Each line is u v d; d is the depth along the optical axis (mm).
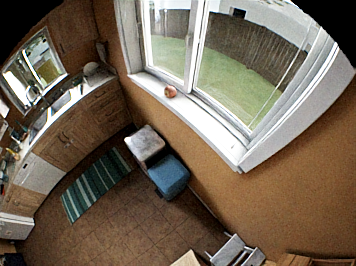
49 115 820
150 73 750
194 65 480
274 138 300
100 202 1459
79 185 1506
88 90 910
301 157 254
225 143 570
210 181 947
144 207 1472
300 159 261
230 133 592
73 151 1321
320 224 246
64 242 1215
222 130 595
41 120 881
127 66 685
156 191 1478
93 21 349
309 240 321
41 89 697
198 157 859
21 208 876
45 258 1031
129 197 1501
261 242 796
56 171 1253
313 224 284
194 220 1445
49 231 1225
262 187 495
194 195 1541
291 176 323
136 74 760
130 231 1370
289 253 508
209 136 578
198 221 1442
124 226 1385
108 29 427
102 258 1222
